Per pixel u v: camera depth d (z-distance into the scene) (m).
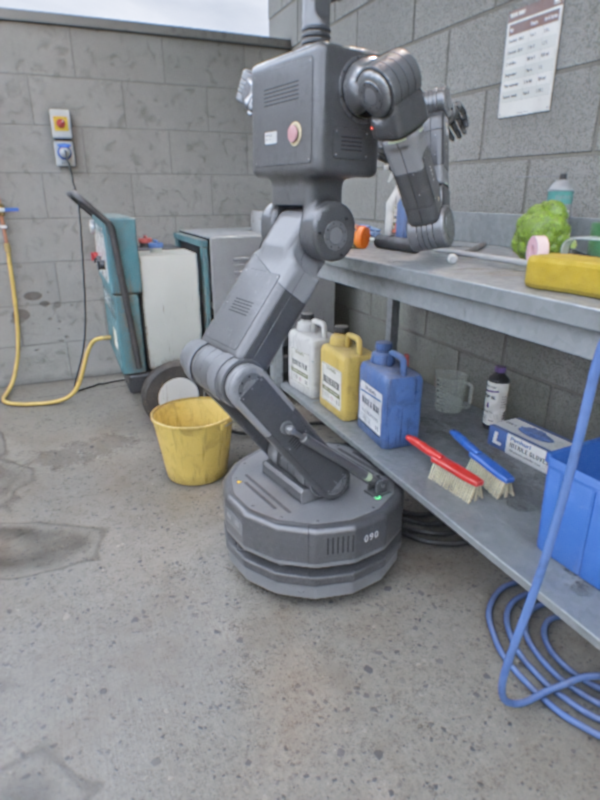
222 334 1.253
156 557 1.595
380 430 1.589
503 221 1.695
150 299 2.319
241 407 1.163
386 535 1.398
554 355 1.672
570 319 0.816
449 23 1.870
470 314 1.054
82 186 2.841
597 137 1.434
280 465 1.515
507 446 1.570
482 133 1.812
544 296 0.860
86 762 1.011
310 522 1.330
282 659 1.244
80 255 2.947
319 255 1.195
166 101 2.870
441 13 1.898
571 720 1.080
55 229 2.856
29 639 1.295
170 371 2.357
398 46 2.146
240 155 3.118
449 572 1.533
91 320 3.082
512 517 1.263
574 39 1.449
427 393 2.054
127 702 1.134
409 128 1.042
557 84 1.519
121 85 2.761
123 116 2.811
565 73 1.491
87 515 1.804
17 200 2.741
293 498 1.436
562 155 1.544
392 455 1.565
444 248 1.370
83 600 1.423
